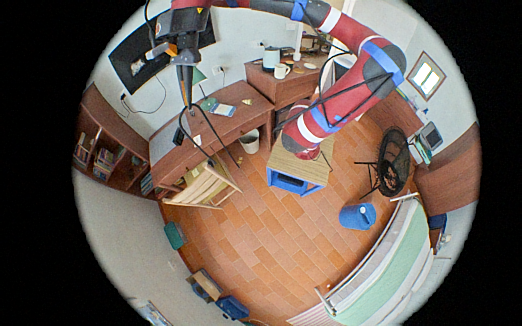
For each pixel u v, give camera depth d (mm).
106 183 318
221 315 513
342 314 374
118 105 301
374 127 1877
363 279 603
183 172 750
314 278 961
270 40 796
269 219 1242
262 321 629
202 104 836
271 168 777
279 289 900
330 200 1343
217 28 467
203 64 667
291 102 1038
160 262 554
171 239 905
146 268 341
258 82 910
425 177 1132
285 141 449
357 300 437
